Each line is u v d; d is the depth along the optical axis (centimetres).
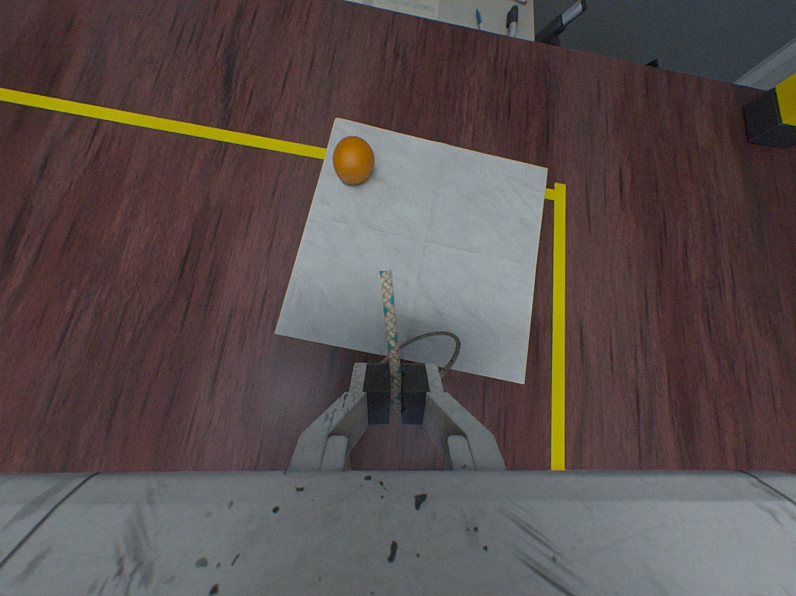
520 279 31.8
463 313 30.3
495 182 34.0
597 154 36.5
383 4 55.1
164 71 32.4
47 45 31.5
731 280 34.8
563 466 28.3
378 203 31.9
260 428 26.2
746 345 33.3
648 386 31.0
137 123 30.8
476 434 7.0
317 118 33.3
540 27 84.6
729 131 39.7
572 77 38.7
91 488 5.0
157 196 29.5
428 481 5.3
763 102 38.5
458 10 56.9
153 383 26.0
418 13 55.6
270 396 26.8
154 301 27.4
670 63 92.1
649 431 30.0
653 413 30.4
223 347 27.2
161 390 26.0
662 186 36.6
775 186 38.5
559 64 38.9
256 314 28.2
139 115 31.0
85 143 29.8
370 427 27.2
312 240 30.2
